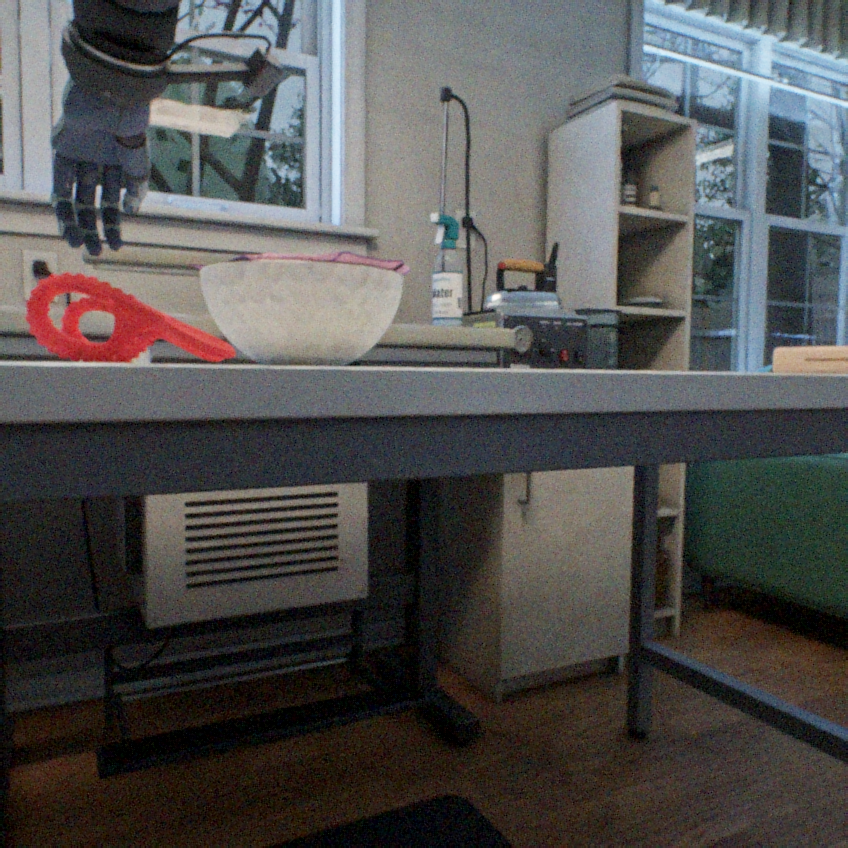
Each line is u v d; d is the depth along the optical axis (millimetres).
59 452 354
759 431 572
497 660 1789
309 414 398
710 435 548
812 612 2524
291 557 1462
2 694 1341
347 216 2036
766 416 574
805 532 2116
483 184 2241
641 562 1600
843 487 2010
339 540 1507
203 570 1383
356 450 422
